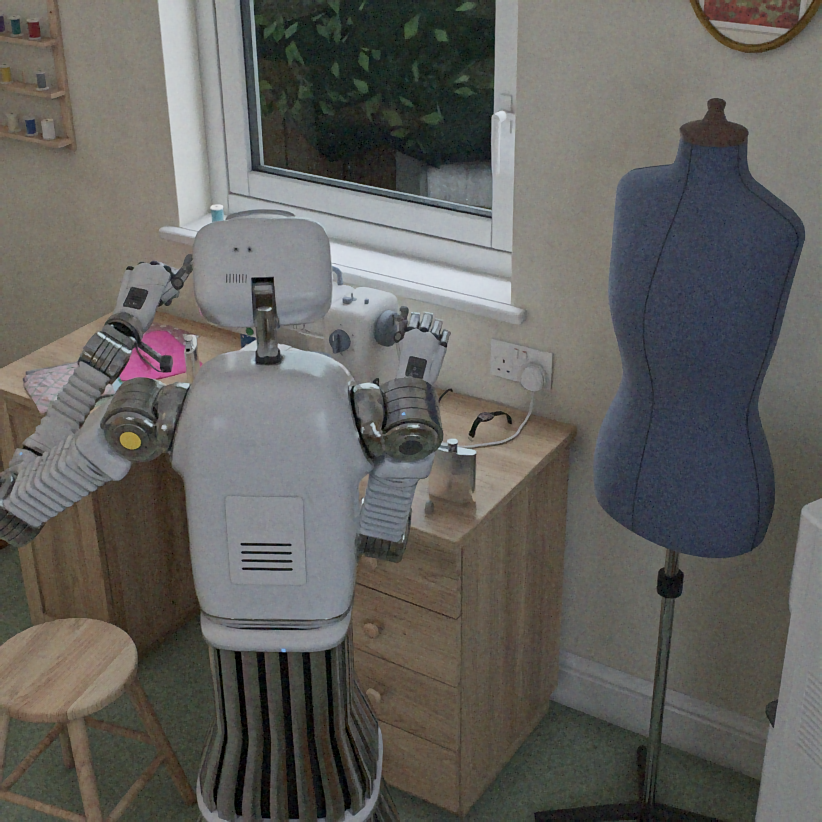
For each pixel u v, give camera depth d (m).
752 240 2.029
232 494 1.841
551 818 2.798
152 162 3.173
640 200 2.170
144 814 2.864
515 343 2.821
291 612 1.915
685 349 2.127
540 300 2.746
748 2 2.255
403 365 2.466
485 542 2.561
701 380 2.158
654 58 2.403
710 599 2.826
